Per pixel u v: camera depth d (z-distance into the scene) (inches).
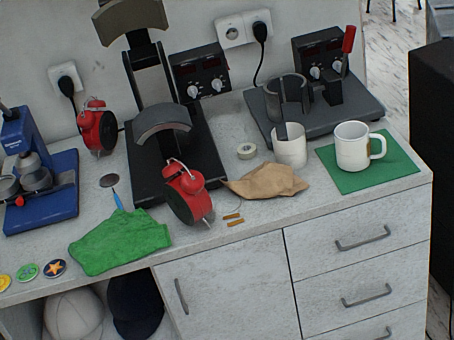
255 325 58.70
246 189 54.33
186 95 62.23
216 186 55.56
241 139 62.38
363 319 62.07
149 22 52.88
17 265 53.04
